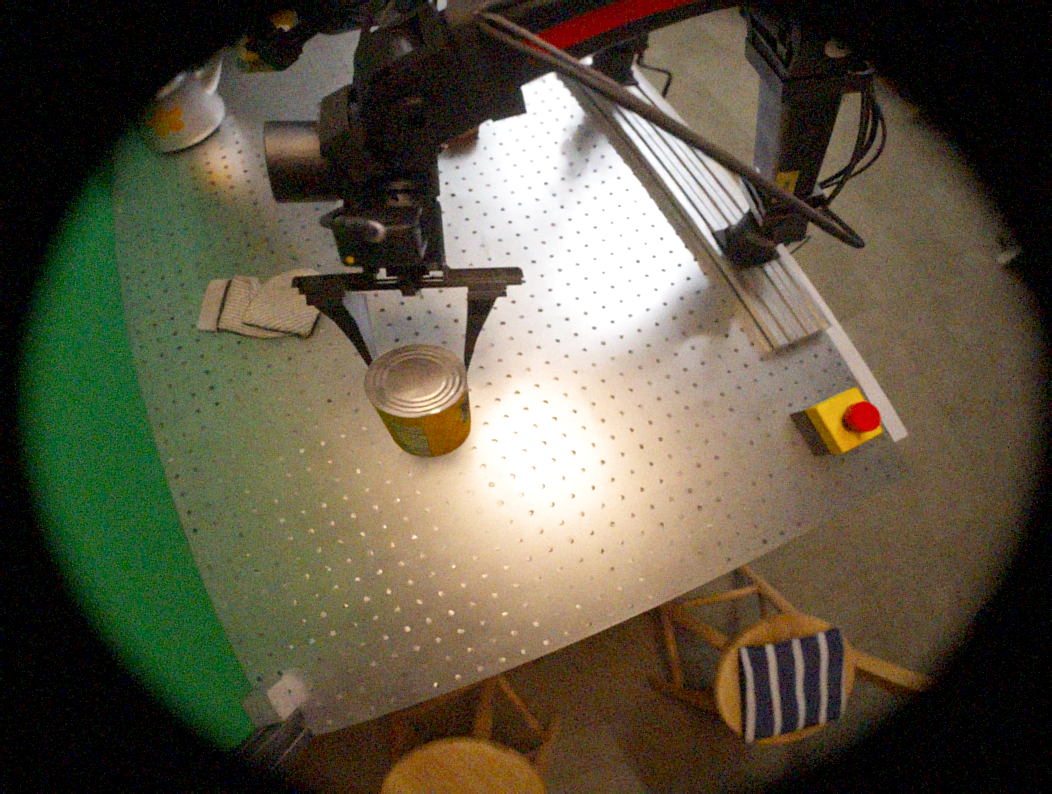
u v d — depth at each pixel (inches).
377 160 10.76
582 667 44.20
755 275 21.89
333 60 25.64
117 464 15.99
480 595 18.45
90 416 15.52
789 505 20.24
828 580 47.92
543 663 44.09
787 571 47.94
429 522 19.07
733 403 21.32
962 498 51.43
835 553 48.75
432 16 8.04
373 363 13.36
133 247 21.44
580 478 19.95
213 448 19.20
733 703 28.33
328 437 19.69
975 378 56.03
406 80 8.32
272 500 18.84
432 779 25.92
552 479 19.86
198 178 22.74
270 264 21.62
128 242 21.50
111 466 15.60
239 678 16.34
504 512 19.37
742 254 21.38
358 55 8.90
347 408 20.07
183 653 14.27
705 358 21.81
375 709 16.95
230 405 19.74
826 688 27.99
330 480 19.23
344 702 16.93
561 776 41.04
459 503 19.35
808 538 49.02
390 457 19.65
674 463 20.40
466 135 23.47
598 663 44.40
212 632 16.48
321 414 19.92
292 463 19.29
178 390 19.73
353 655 17.47
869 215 61.68
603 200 23.78
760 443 20.90
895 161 65.64
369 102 8.67
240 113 24.12
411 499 19.26
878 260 59.60
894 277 59.08
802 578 47.83
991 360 57.07
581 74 7.52
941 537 49.96
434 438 14.33
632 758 41.92
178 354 20.16
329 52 25.85
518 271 13.65
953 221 63.40
